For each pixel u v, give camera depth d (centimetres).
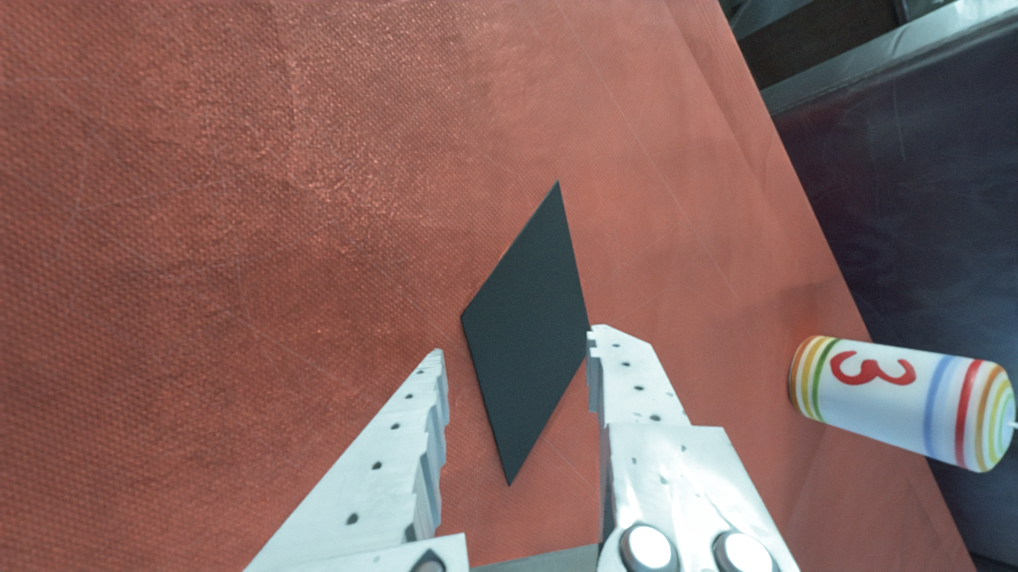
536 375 12.6
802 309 21.8
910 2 89.4
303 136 9.1
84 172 7.4
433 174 10.8
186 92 8.0
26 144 7.0
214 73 8.3
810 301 22.2
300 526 5.4
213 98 8.3
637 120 14.6
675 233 16.0
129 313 7.8
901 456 31.3
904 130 23.3
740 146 17.9
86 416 7.6
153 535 8.2
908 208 26.3
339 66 9.4
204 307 8.4
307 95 9.1
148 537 8.1
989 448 15.4
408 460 6.5
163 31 7.8
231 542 8.9
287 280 9.1
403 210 10.4
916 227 27.0
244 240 8.7
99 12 7.3
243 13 8.4
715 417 18.1
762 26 110.9
